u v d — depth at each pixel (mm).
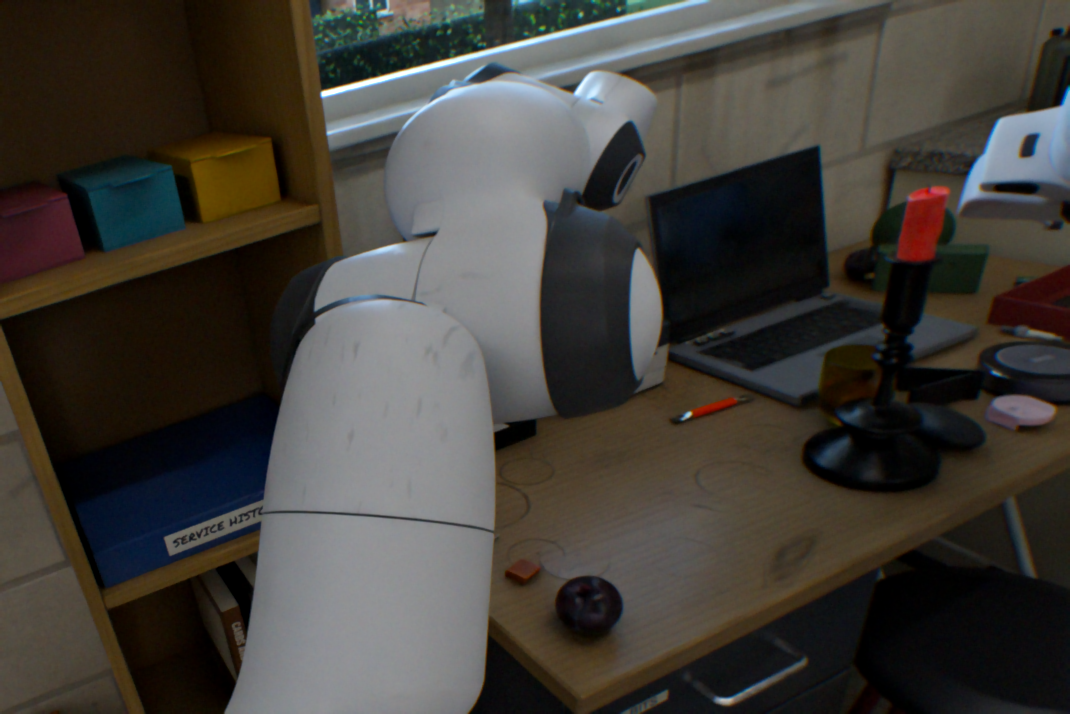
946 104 1412
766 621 755
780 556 795
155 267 725
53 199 728
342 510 328
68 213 739
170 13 898
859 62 1301
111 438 1100
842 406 885
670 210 1151
